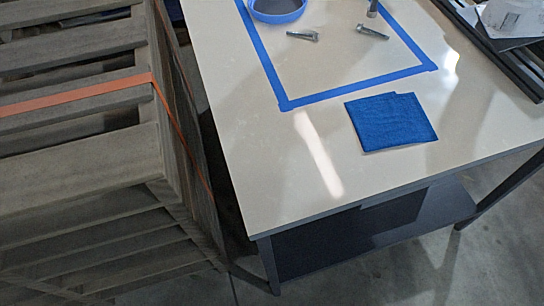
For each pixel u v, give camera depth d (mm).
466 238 1382
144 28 914
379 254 1367
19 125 749
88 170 673
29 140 876
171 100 1025
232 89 828
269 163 707
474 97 772
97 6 986
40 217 754
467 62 834
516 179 1014
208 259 1277
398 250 1371
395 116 750
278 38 922
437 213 1211
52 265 935
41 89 807
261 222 637
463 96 776
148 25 970
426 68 830
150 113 772
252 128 759
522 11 754
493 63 827
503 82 792
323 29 932
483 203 1186
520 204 1448
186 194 855
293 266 1139
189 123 1325
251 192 673
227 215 1496
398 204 1238
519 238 1370
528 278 1287
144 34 899
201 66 879
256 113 782
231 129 761
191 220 880
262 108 789
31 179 669
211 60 889
